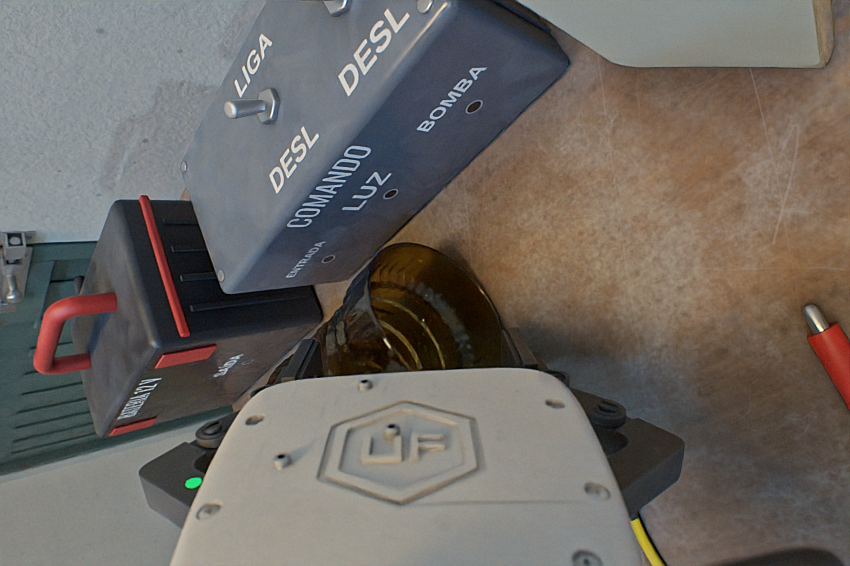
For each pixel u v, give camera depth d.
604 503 0.101
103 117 0.376
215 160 0.257
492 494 0.102
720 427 0.188
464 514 0.097
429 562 0.086
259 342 0.324
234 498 0.106
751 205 0.176
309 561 0.087
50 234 0.461
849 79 0.151
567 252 0.225
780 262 0.171
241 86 0.235
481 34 0.170
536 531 0.092
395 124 0.196
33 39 0.292
